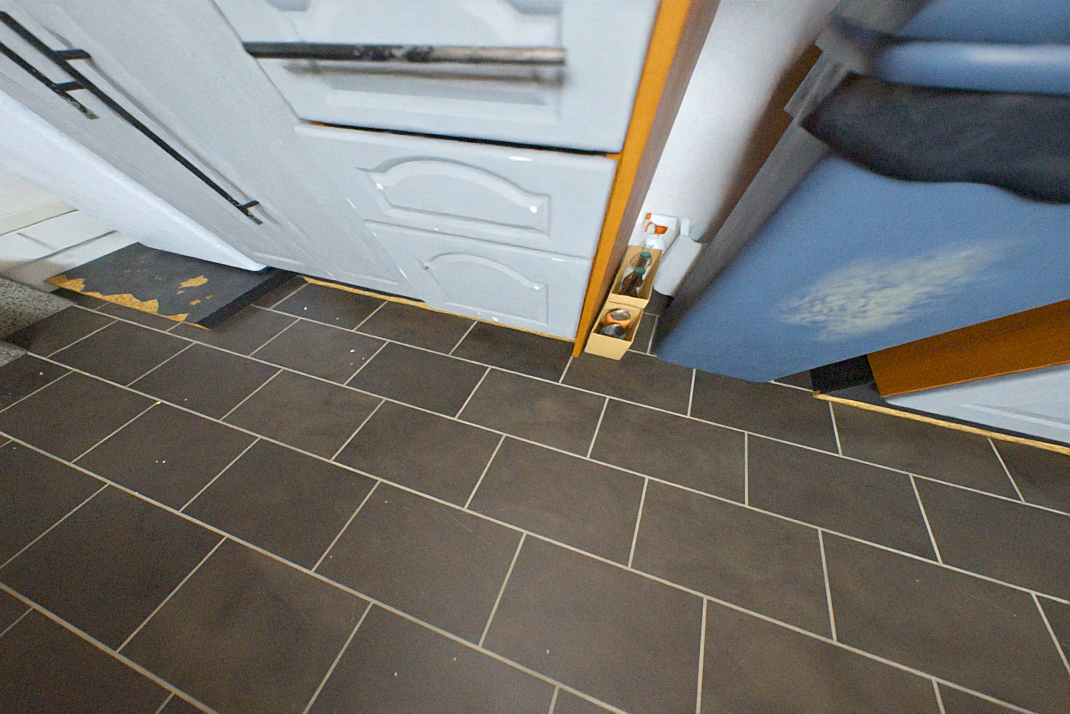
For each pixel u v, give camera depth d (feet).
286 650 1.392
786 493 1.830
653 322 2.775
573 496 1.818
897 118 0.680
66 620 1.457
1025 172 0.697
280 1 0.742
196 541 1.667
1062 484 1.866
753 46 1.548
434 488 1.846
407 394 2.276
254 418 2.146
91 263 3.140
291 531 1.698
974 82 0.560
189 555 1.625
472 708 1.280
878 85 0.670
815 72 1.042
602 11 0.598
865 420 2.143
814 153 0.922
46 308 2.787
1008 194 0.758
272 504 1.787
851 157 0.783
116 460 1.953
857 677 1.340
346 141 1.030
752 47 1.552
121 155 1.609
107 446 2.013
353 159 1.098
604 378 2.372
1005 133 0.621
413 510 1.768
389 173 1.135
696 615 1.472
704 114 1.874
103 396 2.261
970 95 0.593
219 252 2.719
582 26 0.626
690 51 0.977
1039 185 0.701
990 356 1.359
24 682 1.326
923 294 1.117
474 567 1.593
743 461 1.955
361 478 1.883
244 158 1.340
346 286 2.950
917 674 1.346
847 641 1.414
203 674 1.343
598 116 0.775
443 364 2.459
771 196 1.148
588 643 1.408
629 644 1.406
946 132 0.649
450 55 0.658
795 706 1.285
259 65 0.926
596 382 2.348
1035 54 0.510
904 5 0.595
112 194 2.201
